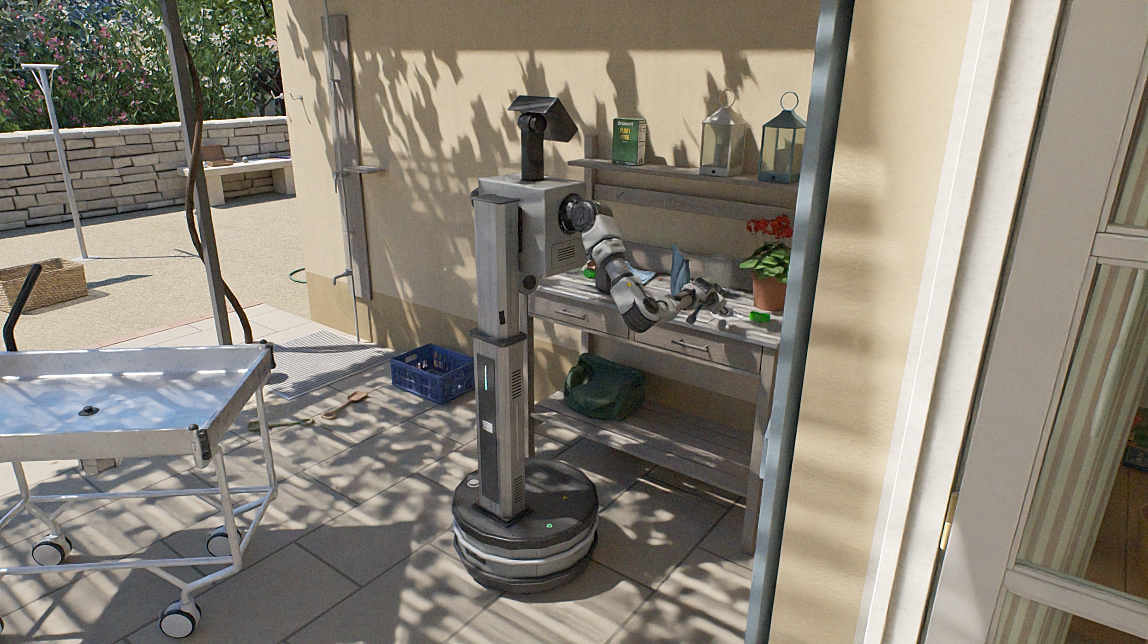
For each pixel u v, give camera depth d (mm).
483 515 2445
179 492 2532
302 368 4207
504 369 2217
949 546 1034
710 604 2415
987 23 868
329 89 4152
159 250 6763
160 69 10015
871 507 1192
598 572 2561
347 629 2297
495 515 2421
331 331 4779
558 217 2126
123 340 4603
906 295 1067
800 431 1233
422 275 4131
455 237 3877
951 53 950
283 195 9502
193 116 3940
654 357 3289
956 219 946
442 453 3323
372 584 2493
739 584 2507
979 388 1030
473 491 2580
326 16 3929
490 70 3417
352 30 3929
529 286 2537
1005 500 973
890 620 1177
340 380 4067
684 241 3030
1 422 2135
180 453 1963
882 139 1029
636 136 2891
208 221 4131
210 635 2269
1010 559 1001
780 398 1260
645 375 3167
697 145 2875
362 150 4154
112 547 2670
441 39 3552
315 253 4735
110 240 7114
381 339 4545
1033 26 854
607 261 2043
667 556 2646
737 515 2888
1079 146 819
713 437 2984
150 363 2462
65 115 9267
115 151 8122
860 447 1175
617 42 2968
